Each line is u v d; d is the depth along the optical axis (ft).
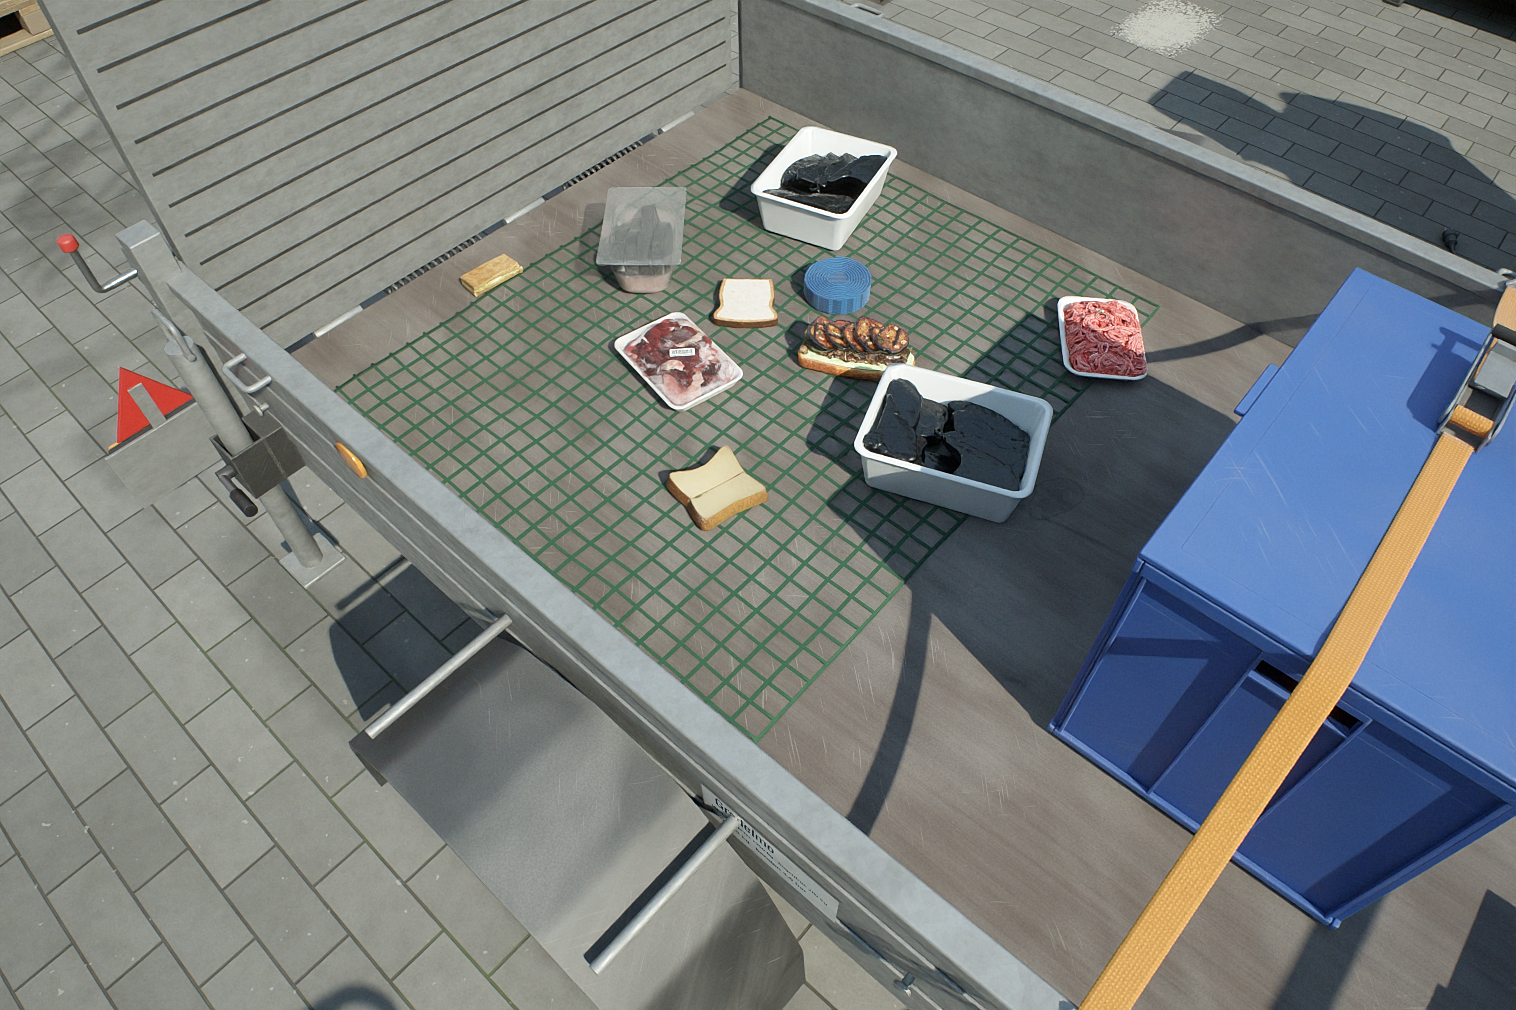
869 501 4.991
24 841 5.386
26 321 8.147
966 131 6.361
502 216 6.457
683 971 3.497
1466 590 3.023
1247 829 2.822
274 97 4.858
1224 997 3.541
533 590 3.628
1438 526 3.180
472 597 4.404
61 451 7.222
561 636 3.762
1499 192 9.310
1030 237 6.339
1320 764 3.143
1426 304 3.879
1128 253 6.094
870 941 3.449
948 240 6.316
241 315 4.587
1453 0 11.948
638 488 5.045
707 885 3.590
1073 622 4.547
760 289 5.923
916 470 4.686
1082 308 5.774
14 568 6.557
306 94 4.979
